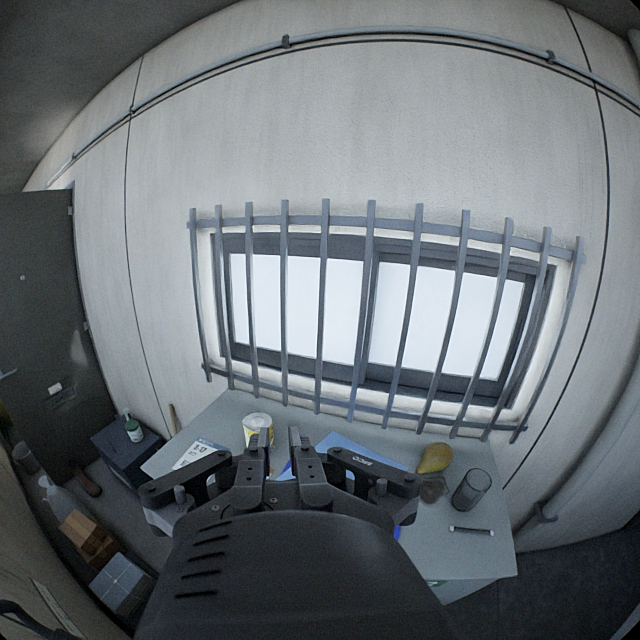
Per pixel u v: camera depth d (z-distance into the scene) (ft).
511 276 1.736
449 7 0.873
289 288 2.369
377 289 2.221
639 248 0.936
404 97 1.414
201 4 1.225
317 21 1.300
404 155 1.588
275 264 2.341
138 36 1.418
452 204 1.589
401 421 2.286
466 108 1.282
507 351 1.920
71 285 3.671
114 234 2.935
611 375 1.334
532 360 1.677
